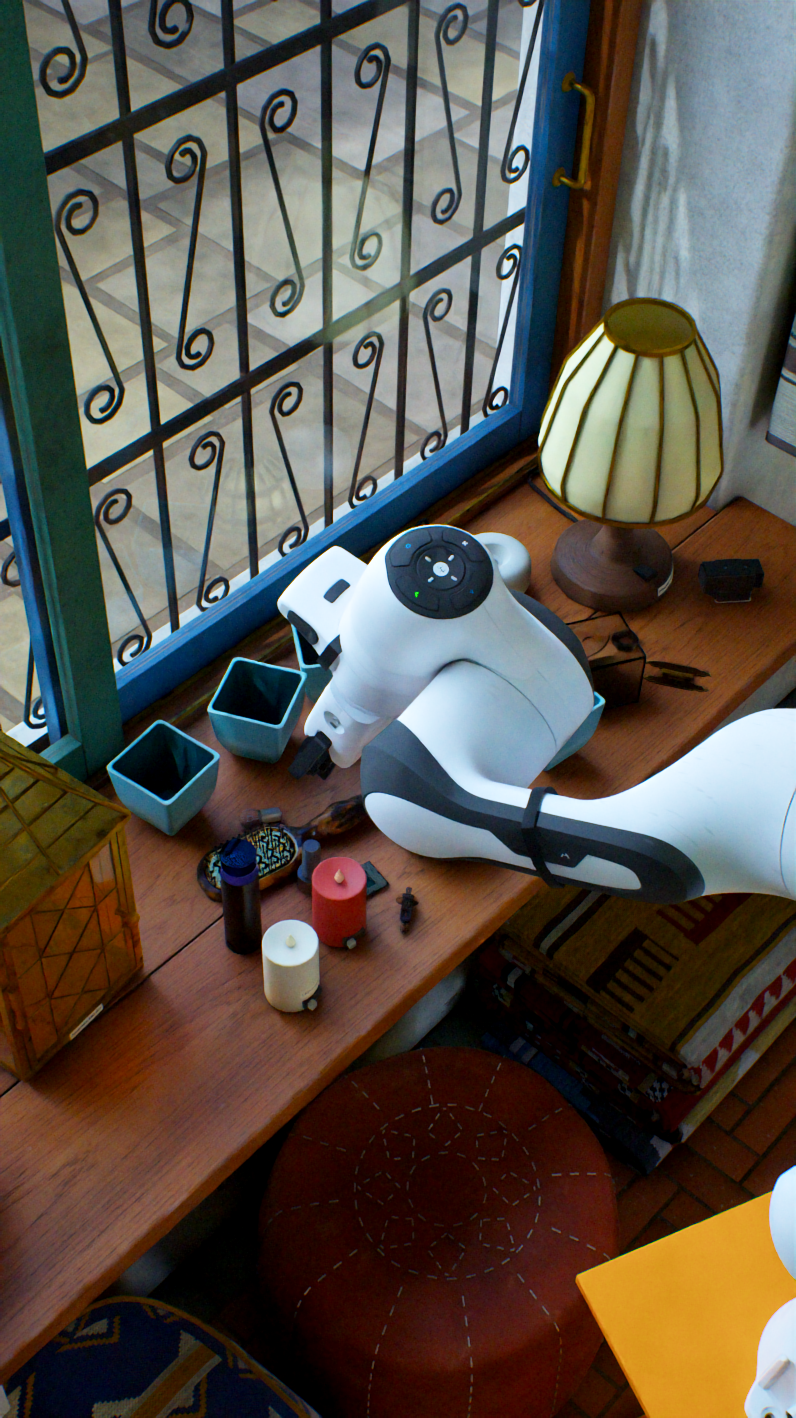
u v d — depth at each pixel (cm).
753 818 100.7
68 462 164.6
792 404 216.9
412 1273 197.2
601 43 197.6
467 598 112.8
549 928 227.1
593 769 201.0
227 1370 187.0
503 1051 247.5
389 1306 194.9
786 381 215.5
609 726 205.5
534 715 115.5
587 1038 227.5
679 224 209.6
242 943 180.6
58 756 189.2
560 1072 244.4
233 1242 230.8
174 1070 172.8
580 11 194.5
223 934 183.7
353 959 182.3
